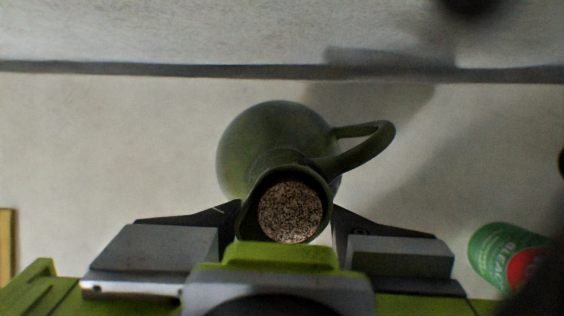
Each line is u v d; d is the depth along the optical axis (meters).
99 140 0.402
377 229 0.147
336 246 0.164
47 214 0.413
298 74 0.447
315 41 0.305
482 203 0.373
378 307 0.115
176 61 0.401
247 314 0.087
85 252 0.412
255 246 0.106
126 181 0.403
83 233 0.411
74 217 0.410
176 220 0.147
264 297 0.092
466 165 0.371
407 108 0.372
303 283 0.094
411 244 0.131
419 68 0.393
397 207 0.380
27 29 0.306
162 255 0.120
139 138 0.398
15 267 0.420
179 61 0.400
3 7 0.257
